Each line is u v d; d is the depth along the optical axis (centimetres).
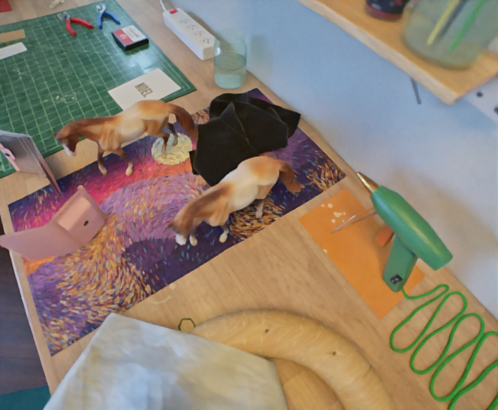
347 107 48.2
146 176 51.4
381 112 42.6
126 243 44.9
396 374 37.0
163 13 75.3
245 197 37.4
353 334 39.7
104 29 76.1
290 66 55.2
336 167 54.5
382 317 40.9
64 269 42.1
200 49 67.1
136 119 42.3
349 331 39.9
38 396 54.8
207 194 33.5
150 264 43.4
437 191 40.6
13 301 121.1
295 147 56.4
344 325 40.3
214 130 52.2
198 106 61.1
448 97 21.7
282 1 47.4
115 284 41.5
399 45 24.2
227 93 62.1
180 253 44.6
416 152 40.7
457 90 21.4
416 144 40.0
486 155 32.0
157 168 52.4
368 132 47.1
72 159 52.8
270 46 57.0
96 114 58.6
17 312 118.8
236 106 57.0
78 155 53.3
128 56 69.5
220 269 43.8
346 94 46.9
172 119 58.9
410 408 35.0
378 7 25.5
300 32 48.0
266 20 53.6
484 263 39.0
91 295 40.5
